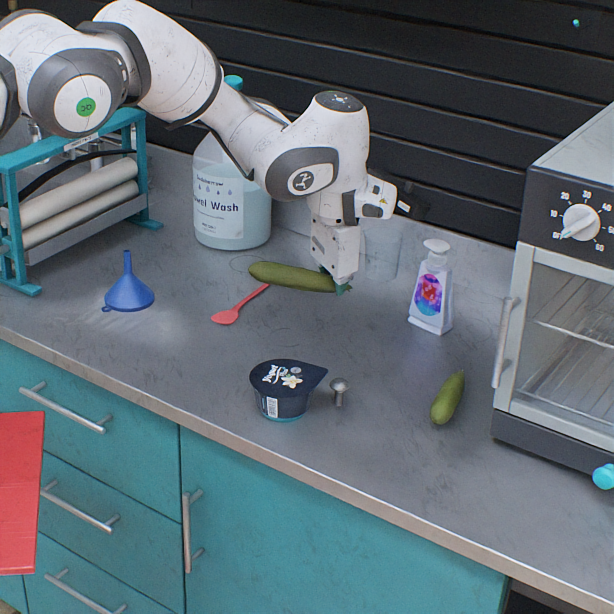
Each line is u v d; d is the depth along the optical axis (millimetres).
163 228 2187
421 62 1849
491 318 1843
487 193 1853
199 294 1939
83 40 1177
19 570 1285
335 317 1857
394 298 1912
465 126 1828
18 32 1200
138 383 1688
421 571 1441
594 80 1639
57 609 2177
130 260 1881
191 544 1767
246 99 1490
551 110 1710
